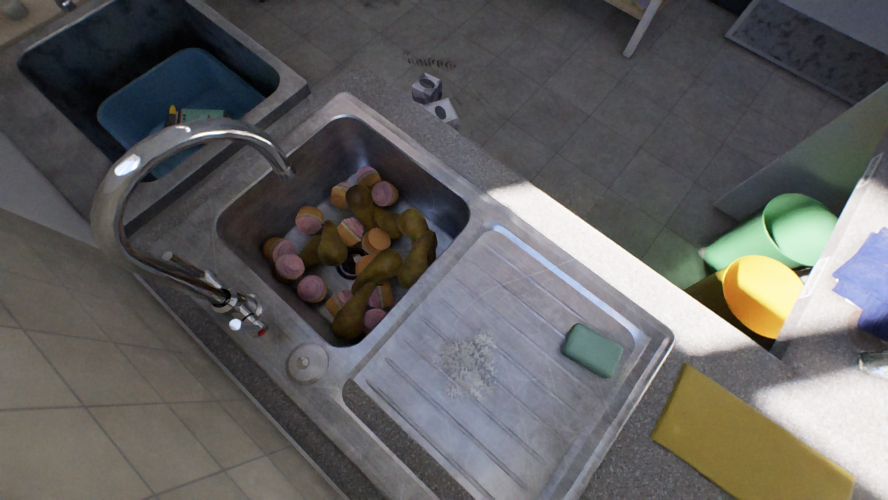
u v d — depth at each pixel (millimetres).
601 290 670
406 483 560
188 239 689
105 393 351
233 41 920
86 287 493
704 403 607
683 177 1810
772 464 578
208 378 542
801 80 2038
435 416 599
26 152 784
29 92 838
